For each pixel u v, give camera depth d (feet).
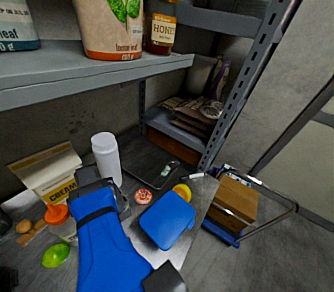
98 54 0.882
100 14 0.767
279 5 1.055
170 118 2.588
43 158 1.171
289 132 4.071
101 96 1.794
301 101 3.706
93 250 0.447
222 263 3.779
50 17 1.098
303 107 3.746
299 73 3.464
